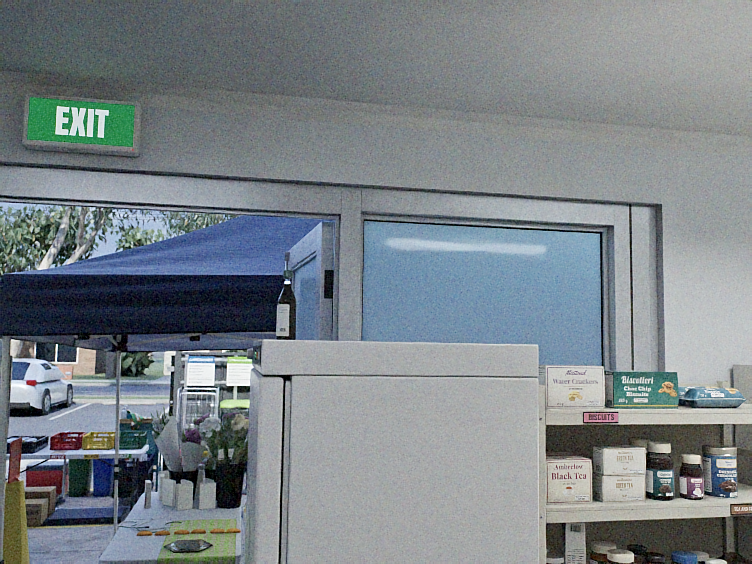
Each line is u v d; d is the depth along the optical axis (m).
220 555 3.867
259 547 1.439
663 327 2.522
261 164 2.270
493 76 2.063
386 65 1.996
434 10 1.668
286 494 1.467
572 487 2.009
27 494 7.580
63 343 4.612
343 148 2.330
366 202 2.372
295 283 3.075
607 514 1.986
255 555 1.439
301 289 2.912
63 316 3.429
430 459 1.527
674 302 2.532
